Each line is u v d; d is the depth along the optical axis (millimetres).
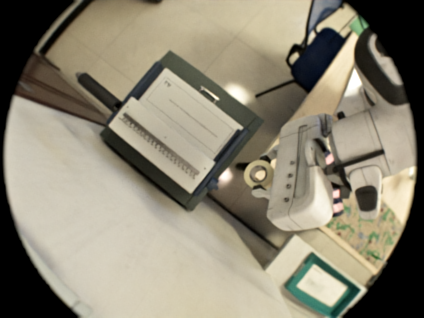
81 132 574
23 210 183
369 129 174
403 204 586
